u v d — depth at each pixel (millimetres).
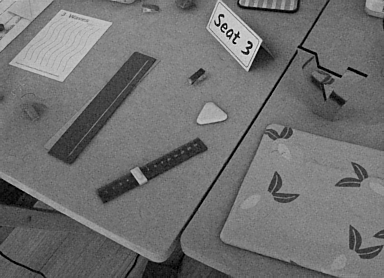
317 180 658
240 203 643
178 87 807
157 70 835
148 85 813
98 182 687
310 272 582
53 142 737
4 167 710
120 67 844
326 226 612
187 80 810
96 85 818
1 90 819
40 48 886
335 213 624
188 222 647
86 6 965
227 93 793
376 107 756
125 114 772
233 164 699
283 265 590
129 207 658
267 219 625
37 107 789
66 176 696
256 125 745
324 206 631
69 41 895
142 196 669
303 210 629
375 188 643
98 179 691
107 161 712
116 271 1359
